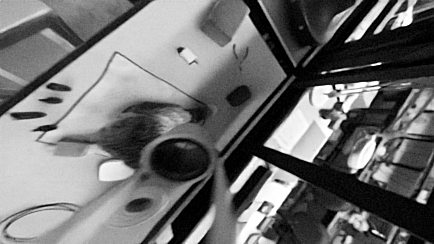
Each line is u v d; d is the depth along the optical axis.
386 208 0.247
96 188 0.356
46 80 0.265
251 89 0.530
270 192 0.813
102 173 0.336
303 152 0.887
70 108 0.290
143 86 0.347
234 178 0.571
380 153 2.118
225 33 0.360
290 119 0.715
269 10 0.475
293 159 0.418
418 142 2.410
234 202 0.492
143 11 0.310
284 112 0.647
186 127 0.136
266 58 0.527
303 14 0.468
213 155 0.107
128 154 0.196
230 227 0.054
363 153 0.532
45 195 0.309
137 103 0.350
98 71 0.299
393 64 0.358
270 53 0.531
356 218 2.140
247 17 0.442
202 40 0.391
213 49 0.414
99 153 0.337
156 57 0.346
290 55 0.590
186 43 0.372
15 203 0.288
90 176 0.342
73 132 0.303
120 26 0.298
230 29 0.363
